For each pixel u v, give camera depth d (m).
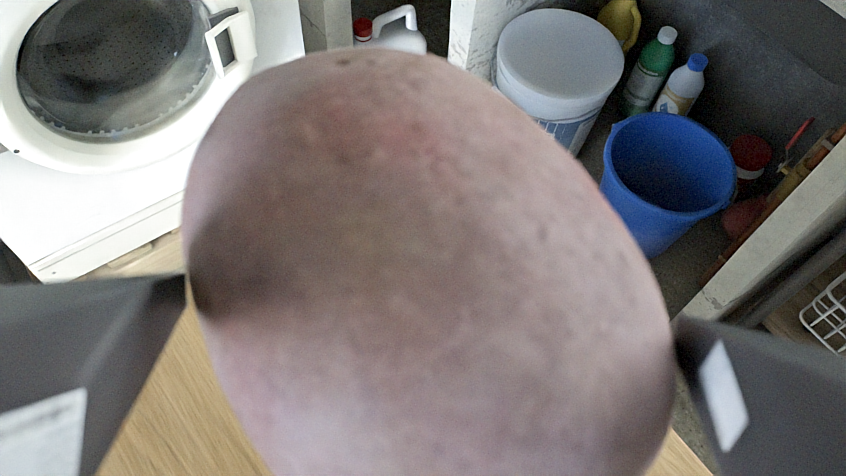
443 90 0.102
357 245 0.090
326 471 0.091
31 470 0.067
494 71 1.618
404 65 0.105
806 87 1.449
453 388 0.085
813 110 1.462
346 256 0.090
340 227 0.091
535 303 0.087
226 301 0.098
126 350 0.088
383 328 0.087
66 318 0.072
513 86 1.415
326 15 1.281
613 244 0.098
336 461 0.090
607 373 0.088
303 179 0.093
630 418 0.090
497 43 1.534
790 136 1.542
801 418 0.072
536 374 0.085
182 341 0.355
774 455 0.076
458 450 0.085
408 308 0.087
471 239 0.089
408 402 0.086
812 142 1.502
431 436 0.085
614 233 0.100
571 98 1.368
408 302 0.087
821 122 1.460
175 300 0.104
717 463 0.090
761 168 1.506
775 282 1.518
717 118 1.692
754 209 1.512
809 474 0.070
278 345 0.092
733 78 1.593
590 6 1.662
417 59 0.110
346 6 1.295
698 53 1.511
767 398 0.079
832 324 1.143
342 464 0.089
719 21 1.549
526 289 0.088
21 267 1.434
